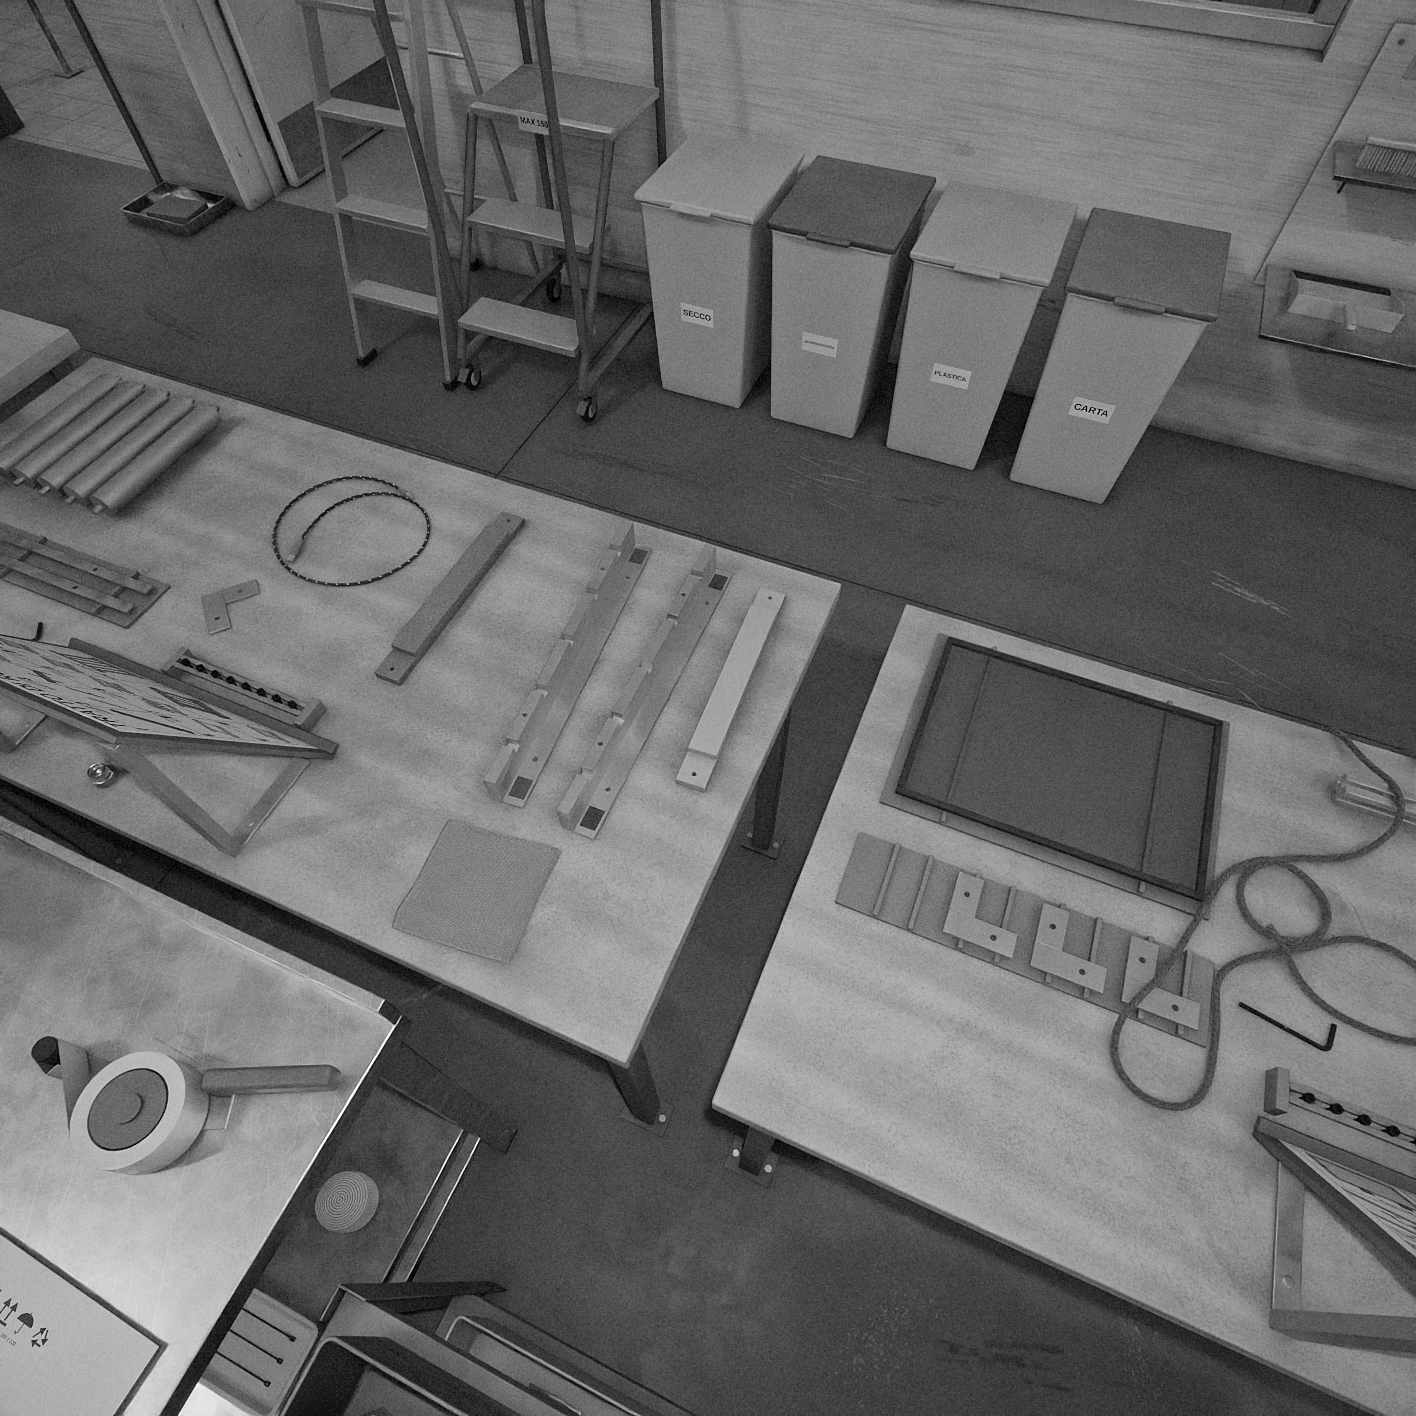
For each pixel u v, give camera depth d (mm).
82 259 3406
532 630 1241
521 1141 1636
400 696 1178
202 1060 914
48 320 3171
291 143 3608
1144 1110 882
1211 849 1039
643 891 1018
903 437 2686
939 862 1031
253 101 3596
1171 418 2759
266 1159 861
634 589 1285
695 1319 1480
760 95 2501
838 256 2299
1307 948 967
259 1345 1315
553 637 1234
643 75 2586
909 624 1244
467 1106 1326
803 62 2392
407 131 2291
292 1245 1390
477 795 1091
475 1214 1569
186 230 3475
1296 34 2007
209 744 907
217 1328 793
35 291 3280
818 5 2275
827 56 2358
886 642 2307
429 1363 860
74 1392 753
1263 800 1081
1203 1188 843
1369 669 2248
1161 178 2271
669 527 2554
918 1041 921
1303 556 2475
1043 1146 864
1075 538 2520
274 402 2894
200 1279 805
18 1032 931
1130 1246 816
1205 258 2177
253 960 974
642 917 1000
